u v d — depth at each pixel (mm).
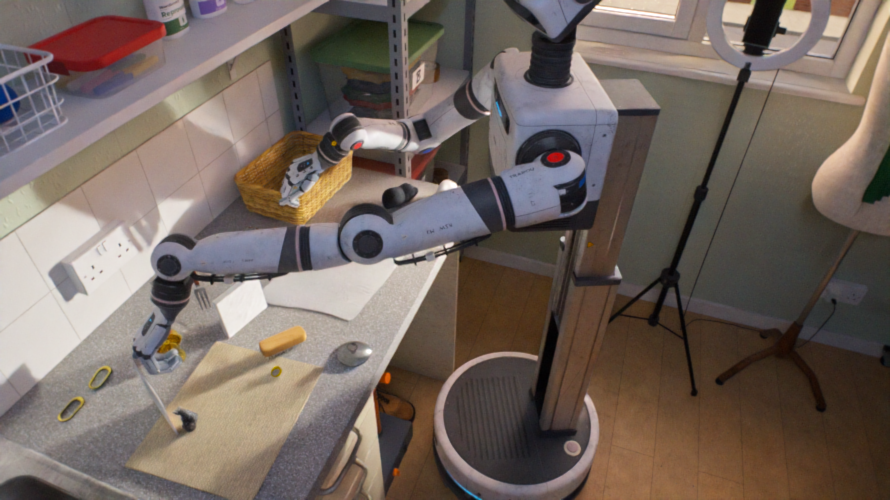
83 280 1107
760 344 2364
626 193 1170
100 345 1168
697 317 2479
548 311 1579
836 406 2131
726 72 1872
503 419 1780
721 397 2160
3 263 974
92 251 1112
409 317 1267
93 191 1119
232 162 1518
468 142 2335
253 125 1567
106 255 1148
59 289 1095
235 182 1452
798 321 2034
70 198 1073
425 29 1815
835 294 2149
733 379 2225
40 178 1011
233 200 1560
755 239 2198
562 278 1451
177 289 897
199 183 1413
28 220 1003
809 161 1946
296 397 1075
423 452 1971
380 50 1674
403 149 1441
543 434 1722
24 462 963
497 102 1108
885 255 2055
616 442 2010
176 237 894
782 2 1419
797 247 2158
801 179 1993
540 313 2485
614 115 967
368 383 1108
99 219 1149
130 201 1216
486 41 2081
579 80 1055
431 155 2026
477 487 1640
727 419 2085
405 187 1543
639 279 2511
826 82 1831
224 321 1156
